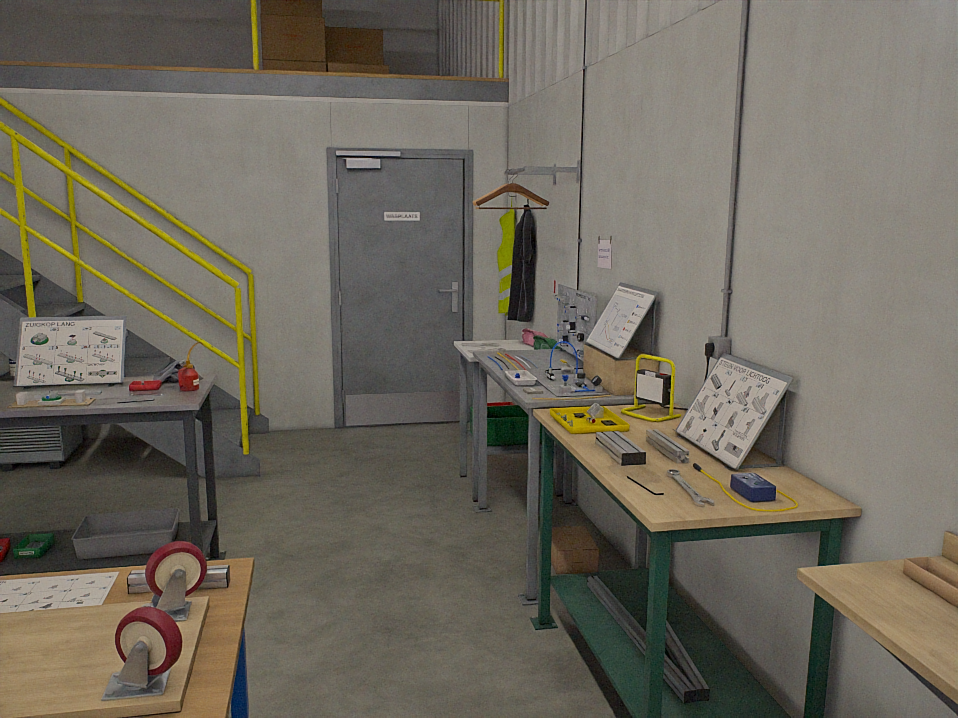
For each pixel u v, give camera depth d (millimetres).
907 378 2005
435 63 9329
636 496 2267
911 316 1985
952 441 1868
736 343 2827
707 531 2150
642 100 3569
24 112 5445
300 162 5835
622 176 3830
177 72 5573
